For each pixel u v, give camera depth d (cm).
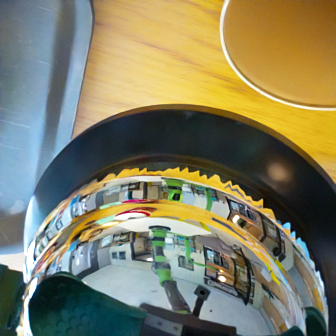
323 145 46.6
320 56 32.2
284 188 17.7
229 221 16.3
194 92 44.3
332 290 18.4
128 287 15.6
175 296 15.4
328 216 17.9
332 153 47.1
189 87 44.0
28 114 46.6
